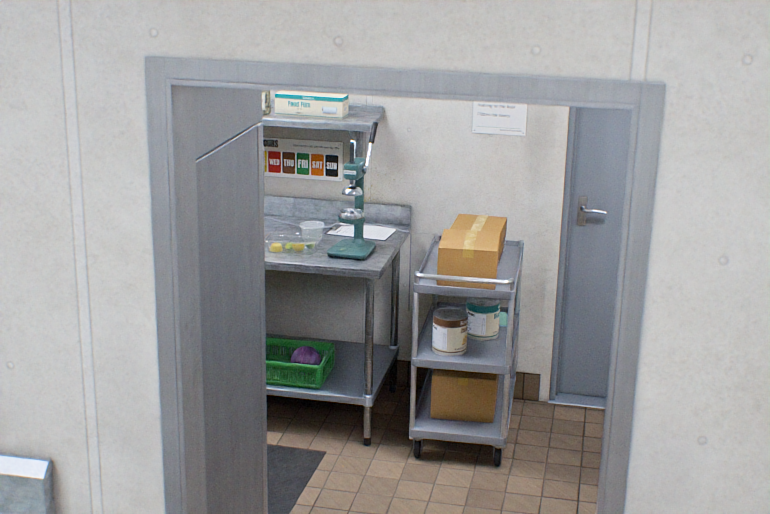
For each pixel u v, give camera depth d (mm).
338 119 5378
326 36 2329
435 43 2287
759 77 2177
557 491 4961
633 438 2453
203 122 2898
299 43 2345
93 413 2721
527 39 2246
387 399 5833
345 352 5772
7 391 2754
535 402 5833
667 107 2230
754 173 2233
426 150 5576
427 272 5139
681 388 2396
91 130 2501
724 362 2360
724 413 2393
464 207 5622
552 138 5429
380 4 2286
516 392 5852
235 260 3244
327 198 5758
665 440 2439
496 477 5070
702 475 2445
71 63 2463
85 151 2519
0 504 2798
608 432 2452
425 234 5707
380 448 5315
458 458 5235
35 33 2460
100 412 2716
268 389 5339
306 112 5409
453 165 5570
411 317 5858
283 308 5994
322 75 2347
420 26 2283
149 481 2746
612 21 2203
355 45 2322
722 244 2288
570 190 5568
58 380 2714
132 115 2470
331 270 5042
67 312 2653
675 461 2449
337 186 5728
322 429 5492
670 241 2308
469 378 5198
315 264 5058
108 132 2494
